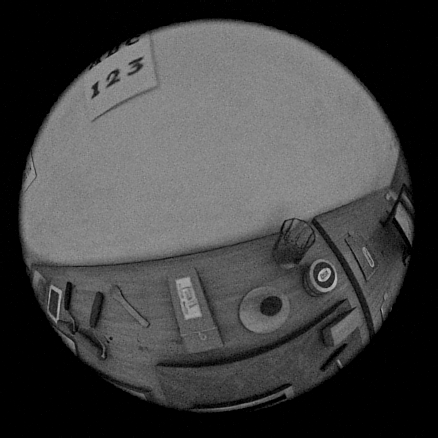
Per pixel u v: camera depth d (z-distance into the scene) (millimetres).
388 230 223
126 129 122
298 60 69
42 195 98
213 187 215
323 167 230
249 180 220
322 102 125
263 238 334
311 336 121
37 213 104
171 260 305
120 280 257
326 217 337
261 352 129
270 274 261
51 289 146
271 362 105
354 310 101
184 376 93
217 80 106
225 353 148
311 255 276
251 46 62
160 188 194
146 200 201
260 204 263
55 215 143
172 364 121
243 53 74
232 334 177
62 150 86
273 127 163
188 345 146
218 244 319
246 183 223
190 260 304
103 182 156
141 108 110
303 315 177
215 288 251
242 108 139
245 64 89
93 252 246
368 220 294
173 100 115
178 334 178
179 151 165
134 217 216
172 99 114
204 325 176
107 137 117
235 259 298
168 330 182
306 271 234
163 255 305
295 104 135
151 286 254
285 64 82
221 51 71
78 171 125
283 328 169
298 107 138
